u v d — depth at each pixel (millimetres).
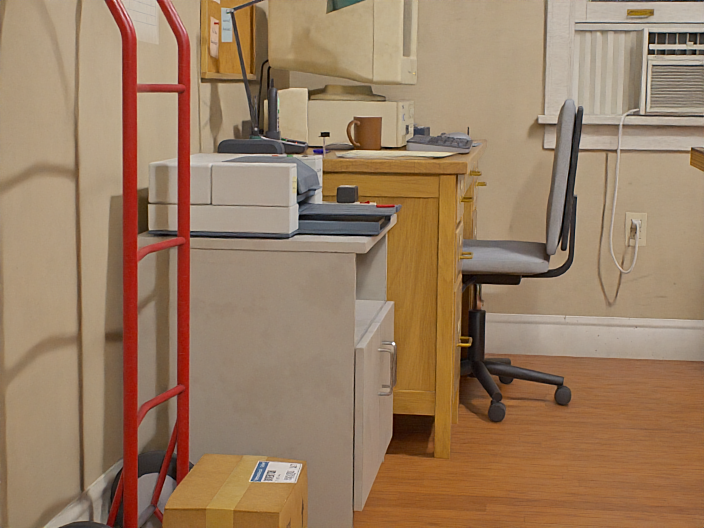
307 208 2904
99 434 2726
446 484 3189
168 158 3185
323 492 2779
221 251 2740
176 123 3248
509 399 4064
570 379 4353
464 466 3342
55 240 2441
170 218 2752
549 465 3359
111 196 2760
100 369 2720
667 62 4498
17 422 2283
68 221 2507
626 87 4644
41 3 2340
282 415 2769
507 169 4689
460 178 3460
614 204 4583
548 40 4592
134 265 2238
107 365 2765
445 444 3401
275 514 2281
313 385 2752
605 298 4702
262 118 4283
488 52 4645
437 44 4665
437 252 3352
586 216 4674
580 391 4182
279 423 2772
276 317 2743
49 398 2433
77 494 2602
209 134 3584
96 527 2250
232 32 3774
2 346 2208
